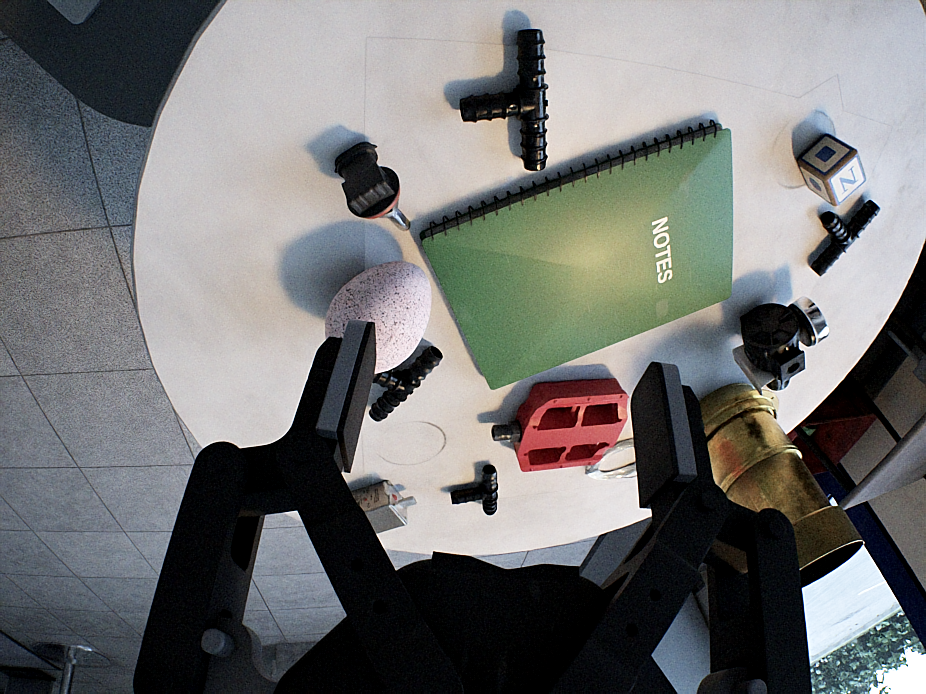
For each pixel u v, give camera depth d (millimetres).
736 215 347
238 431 408
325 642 90
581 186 301
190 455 1180
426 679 79
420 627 86
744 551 110
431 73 253
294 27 224
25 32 335
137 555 1464
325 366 134
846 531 351
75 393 986
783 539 107
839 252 370
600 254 337
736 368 471
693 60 265
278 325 345
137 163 710
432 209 308
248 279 317
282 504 118
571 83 267
